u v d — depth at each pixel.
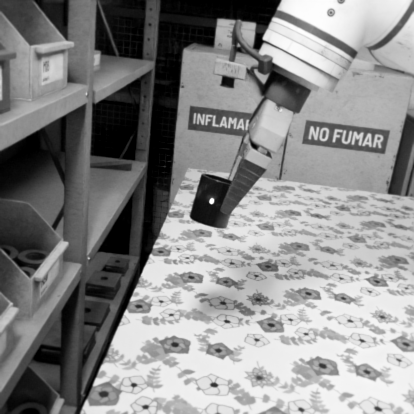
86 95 0.862
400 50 0.575
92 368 1.205
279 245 1.111
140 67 1.347
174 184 1.744
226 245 1.080
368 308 0.902
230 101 1.646
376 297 0.943
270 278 0.965
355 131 1.656
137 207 1.709
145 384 0.657
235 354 0.737
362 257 1.102
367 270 1.045
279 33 0.563
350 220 1.307
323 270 1.022
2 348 0.687
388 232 1.258
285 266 1.019
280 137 0.562
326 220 1.287
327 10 0.537
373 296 0.945
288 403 0.654
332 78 0.573
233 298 0.882
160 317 0.803
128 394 0.637
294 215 1.295
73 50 0.855
